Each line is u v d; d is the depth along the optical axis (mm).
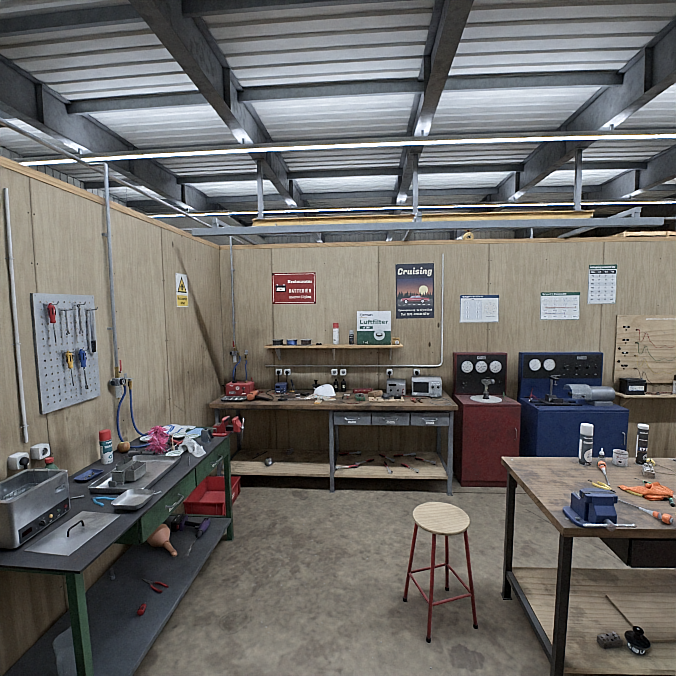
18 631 1707
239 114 5384
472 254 3979
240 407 3586
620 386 3918
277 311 4191
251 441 4348
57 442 1966
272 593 2340
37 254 1849
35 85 4948
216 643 1979
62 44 4238
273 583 2427
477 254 3975
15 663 1648
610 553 2656
